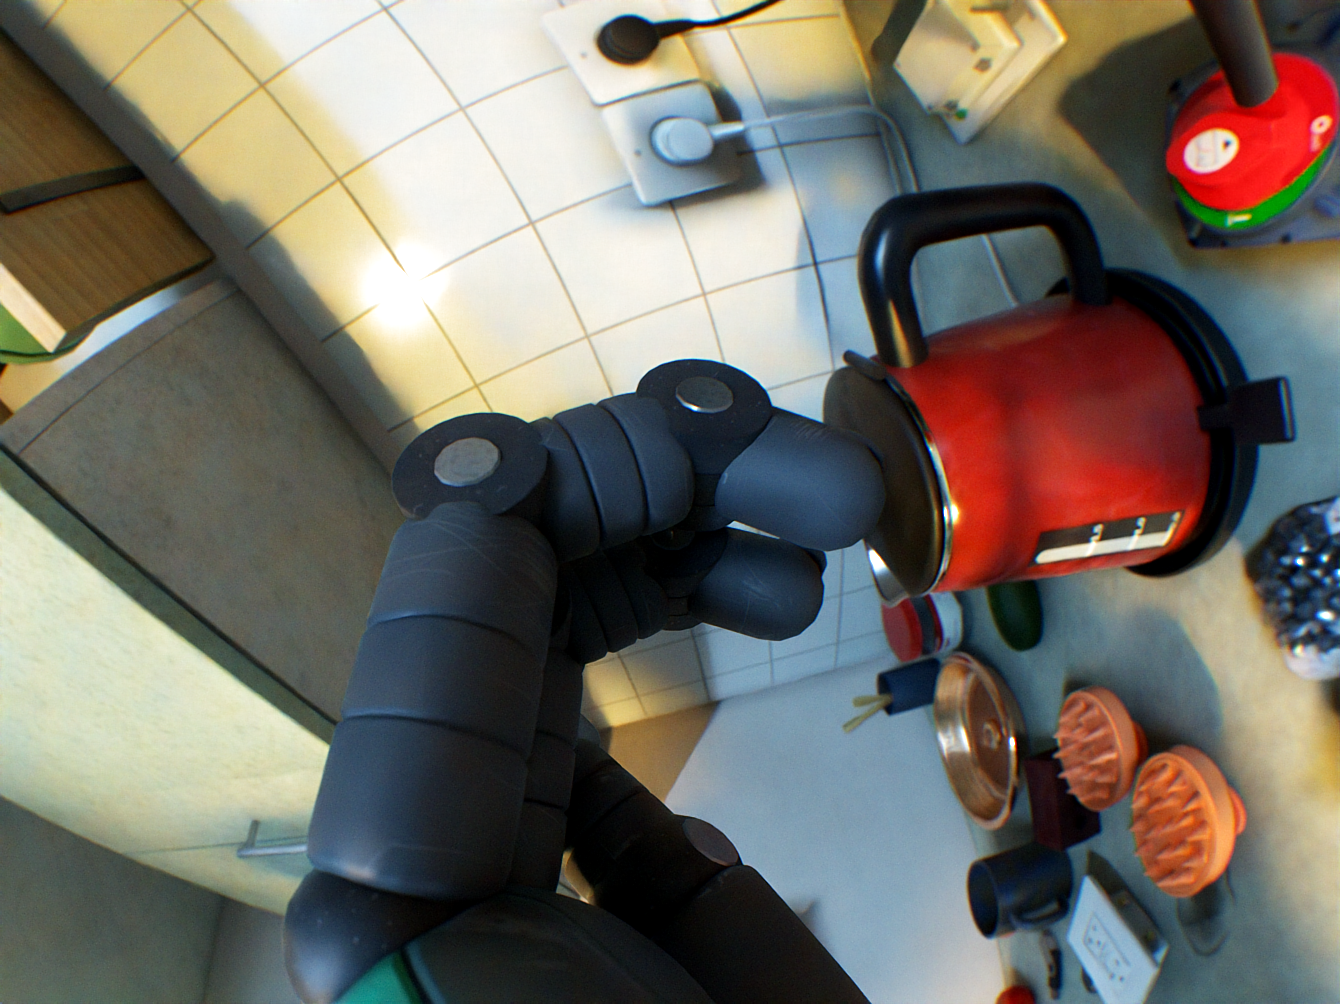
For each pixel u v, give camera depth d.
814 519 0.059
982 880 0.335
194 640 0.259
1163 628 0.123
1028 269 0.127
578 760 0.101
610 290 0.339
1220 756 0.077
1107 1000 0.136
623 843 0.088
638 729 0.856
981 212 0.078
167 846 0.596
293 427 0.379
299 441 0.383
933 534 0.152
